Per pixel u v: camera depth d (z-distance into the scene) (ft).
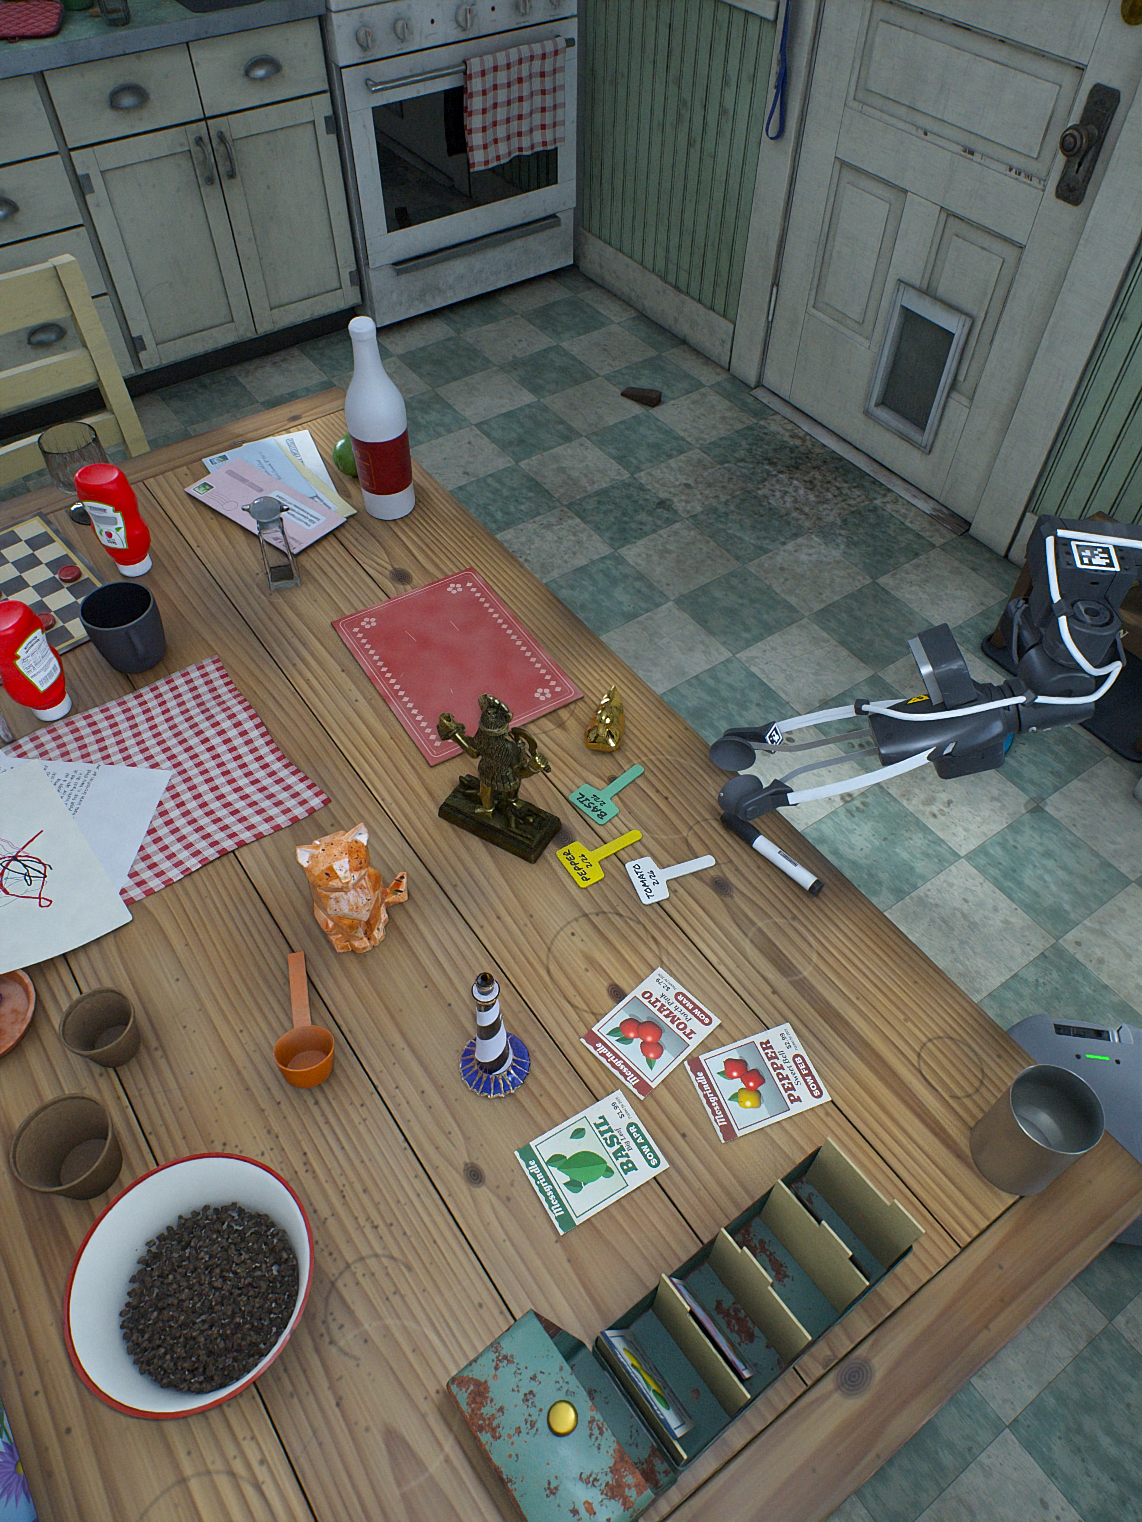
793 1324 2.515
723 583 8.392
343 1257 2.899
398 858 3.744
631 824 3.842
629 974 3.454
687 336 10.677
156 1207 2.835
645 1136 3.108
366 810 3.880
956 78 7.190
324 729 4.151
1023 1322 2.802
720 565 8.532
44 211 8.378
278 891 3.655
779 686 7.671
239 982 3.432
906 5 7.249
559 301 11.299
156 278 9.234
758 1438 2.634
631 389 10.102
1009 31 6.740
